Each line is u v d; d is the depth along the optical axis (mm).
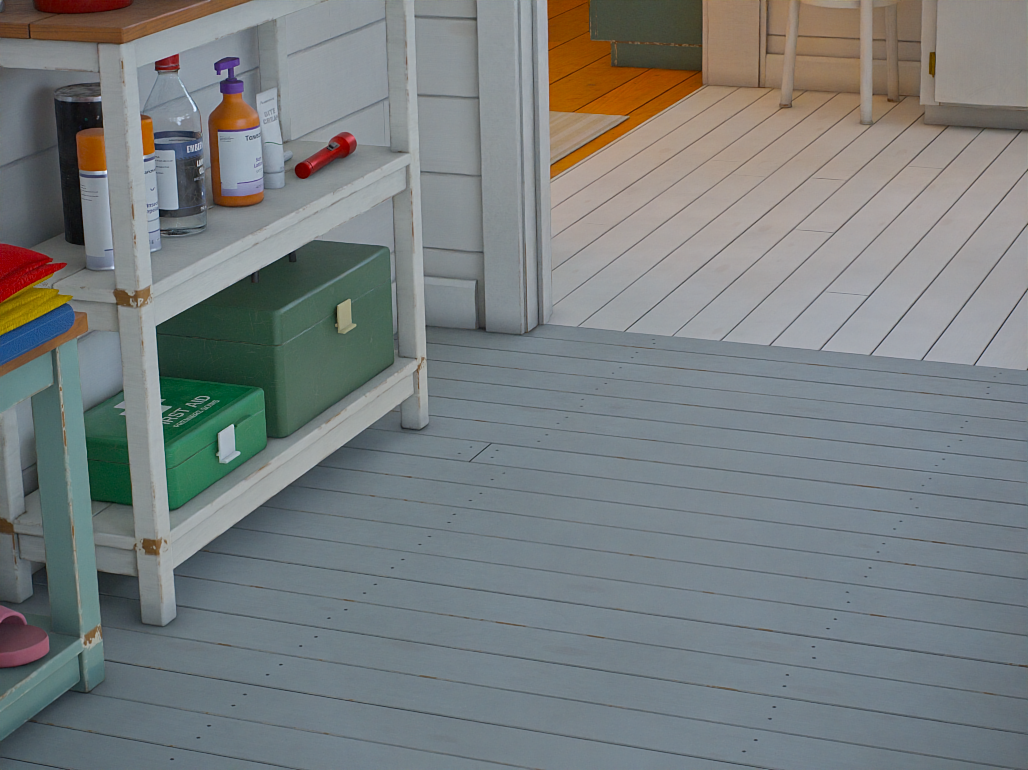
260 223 3238
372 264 3596
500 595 3143
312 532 3370
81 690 2883
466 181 4219
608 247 4809
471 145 4195
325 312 3463
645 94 6277
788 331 4235
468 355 4144
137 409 2979
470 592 3155
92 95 3100
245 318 3347
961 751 2690
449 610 3100
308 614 3097
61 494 2805
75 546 2824
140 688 2896
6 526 3115
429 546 3311
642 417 3810
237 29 3106
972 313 4316
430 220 4270
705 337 4213
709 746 2716
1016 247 4741
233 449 3238
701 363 4070
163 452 3020
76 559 2829
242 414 3272
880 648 2958
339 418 3493
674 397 3901
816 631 3010
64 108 3097
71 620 2857
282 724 2795
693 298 4448
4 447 3078
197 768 2692
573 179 5377
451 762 2693
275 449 3349
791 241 4823
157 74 3447
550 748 2721
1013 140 5660
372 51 4108
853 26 6196
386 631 3040
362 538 3345
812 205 5103
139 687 2899
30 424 3228
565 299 4459
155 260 3067
